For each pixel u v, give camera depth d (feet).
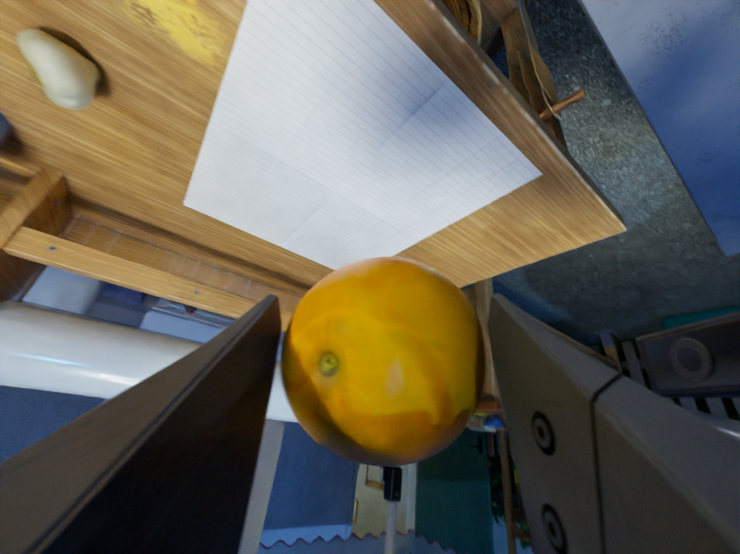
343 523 9.486
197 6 0.654
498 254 1.360
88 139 1.020
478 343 0.282
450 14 0.657
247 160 1.023
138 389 0.174
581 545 0.175
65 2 0.674
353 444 0.237
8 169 1.203
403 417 0.227
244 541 3.443
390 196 1.103
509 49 1.781
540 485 0.215
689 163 0.904
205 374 0.188
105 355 1.170
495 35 2.023
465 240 1.294
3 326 1.040
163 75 0.797
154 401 0.165
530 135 0.836
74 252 1.141
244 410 0.236
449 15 0.650
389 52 0.690
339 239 1.385
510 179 0.975
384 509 12.673
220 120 0.897
